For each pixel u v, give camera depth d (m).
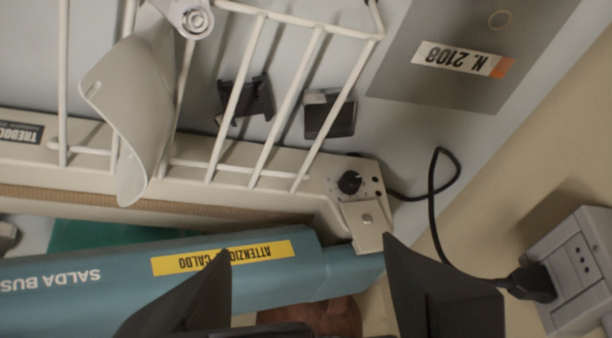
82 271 0.379
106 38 0.413
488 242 0.617
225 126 0.410
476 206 0.647
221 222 0.517
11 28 0.392
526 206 0.566
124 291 0.382
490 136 0.578
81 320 0.370
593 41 0.486
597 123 0.490
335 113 0.416
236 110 0.481
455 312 0.150
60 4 0.309
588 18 0.463
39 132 0.436
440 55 0.471
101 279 0.380
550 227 0.529
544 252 0.473
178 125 0.500
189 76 0.456
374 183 0.543
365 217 0.500
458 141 0.577
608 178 0.471
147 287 0.390
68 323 0.366
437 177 0.626
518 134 0.592
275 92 0.484
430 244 0.731
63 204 0.462
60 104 0.370
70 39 0.408
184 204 0.482
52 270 0.371
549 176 0.540
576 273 0.437
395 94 0.506
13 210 0.459
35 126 0.439
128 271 0.392
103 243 0.501
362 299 0.822
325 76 0.477
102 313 0.375
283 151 0.525
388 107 0.520
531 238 0.552
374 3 0.401
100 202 0.463
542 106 0.562
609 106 0.479
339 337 0.584
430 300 0.156
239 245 0.442
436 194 0.643
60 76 0.351
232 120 0.475
